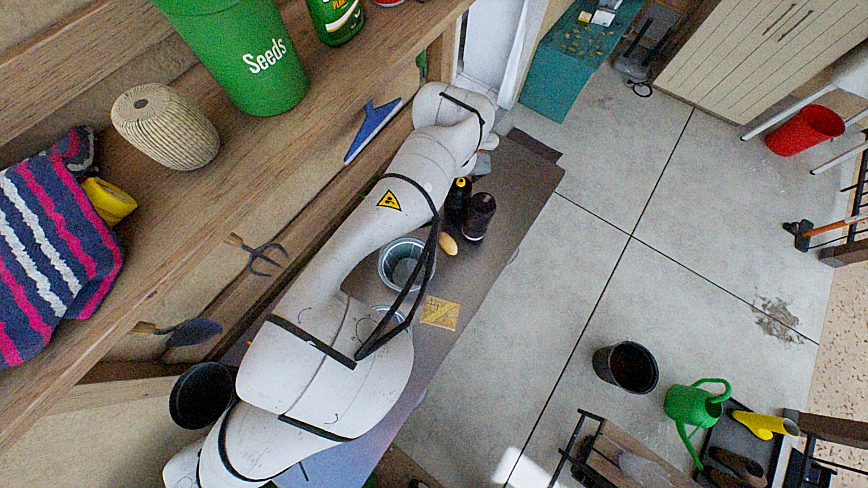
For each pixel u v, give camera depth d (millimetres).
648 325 1648
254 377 162
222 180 334
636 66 2301
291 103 366
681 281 1742
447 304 786
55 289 248
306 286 187
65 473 615
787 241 1844
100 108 350
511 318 1653
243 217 334
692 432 1336
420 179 264
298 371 166
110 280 285
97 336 272
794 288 1734
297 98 369
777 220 1897
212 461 269
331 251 207
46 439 534
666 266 1774
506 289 1712
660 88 2275
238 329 802
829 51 1604
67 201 262
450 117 332
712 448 1419
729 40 1811
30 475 546
